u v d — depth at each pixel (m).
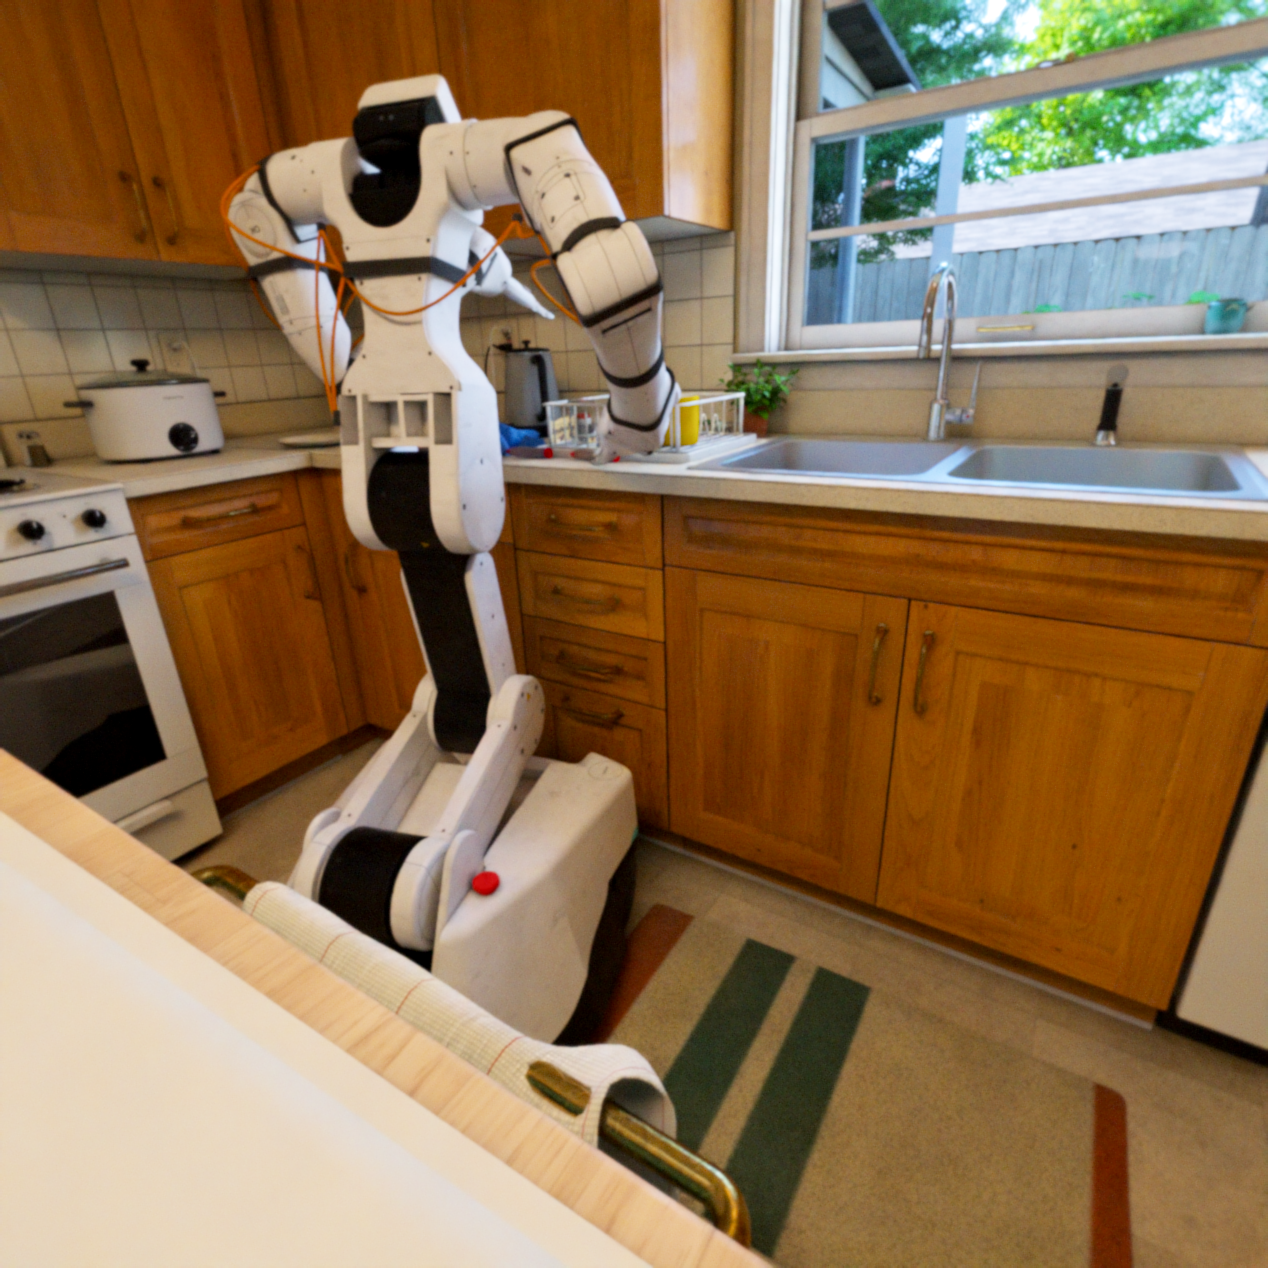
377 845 1.040
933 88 1.482
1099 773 1.078
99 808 1.523
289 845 1.798
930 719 1.194
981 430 1.523
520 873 1.103
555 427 1.671
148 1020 0.217
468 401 1.024
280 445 1.996
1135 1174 1.019
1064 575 1.017
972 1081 1.150
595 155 1.480
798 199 1.654
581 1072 0.324
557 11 1.425
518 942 1.073
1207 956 1.070
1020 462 1.395
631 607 1.470
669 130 1.403
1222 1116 1.088
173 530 1.623
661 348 0.894
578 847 1.193
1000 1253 0.934
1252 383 1.272
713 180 1.571
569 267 0.741
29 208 1.534
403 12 1.621
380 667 2.034
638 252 0.734
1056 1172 1.021
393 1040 0.239
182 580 1.651
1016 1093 1.129
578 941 1.171
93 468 1.689
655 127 1.394
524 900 1.082
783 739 1.368
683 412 1.423
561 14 1.422
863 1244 0.949
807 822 1.401
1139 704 1.020
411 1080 0.226
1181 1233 0.950
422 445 1.041
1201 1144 1.052
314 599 1.944
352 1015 0.249
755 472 1.229
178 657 1.672
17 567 1.336
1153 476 1.287
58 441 1.884
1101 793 1.086
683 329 1.826
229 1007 0.221
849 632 1.224
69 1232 0.164
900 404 1.593
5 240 1.504
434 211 0.950
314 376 2.462
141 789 1.588
